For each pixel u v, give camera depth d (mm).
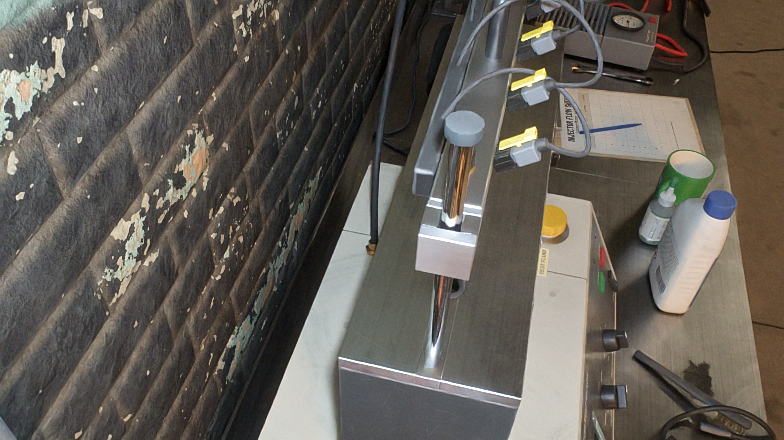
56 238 496
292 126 990
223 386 917
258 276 968
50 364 521
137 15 543
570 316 851
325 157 1206
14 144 441
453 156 351
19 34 424
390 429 545
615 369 1035
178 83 631
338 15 1118
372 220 881
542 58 773
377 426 546
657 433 965
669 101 1516
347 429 561
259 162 879
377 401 520
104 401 619
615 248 1208
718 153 1402
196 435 846
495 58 506
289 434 729
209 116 712
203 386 837
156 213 640
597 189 1313
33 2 431
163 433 751
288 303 1004
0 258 443
